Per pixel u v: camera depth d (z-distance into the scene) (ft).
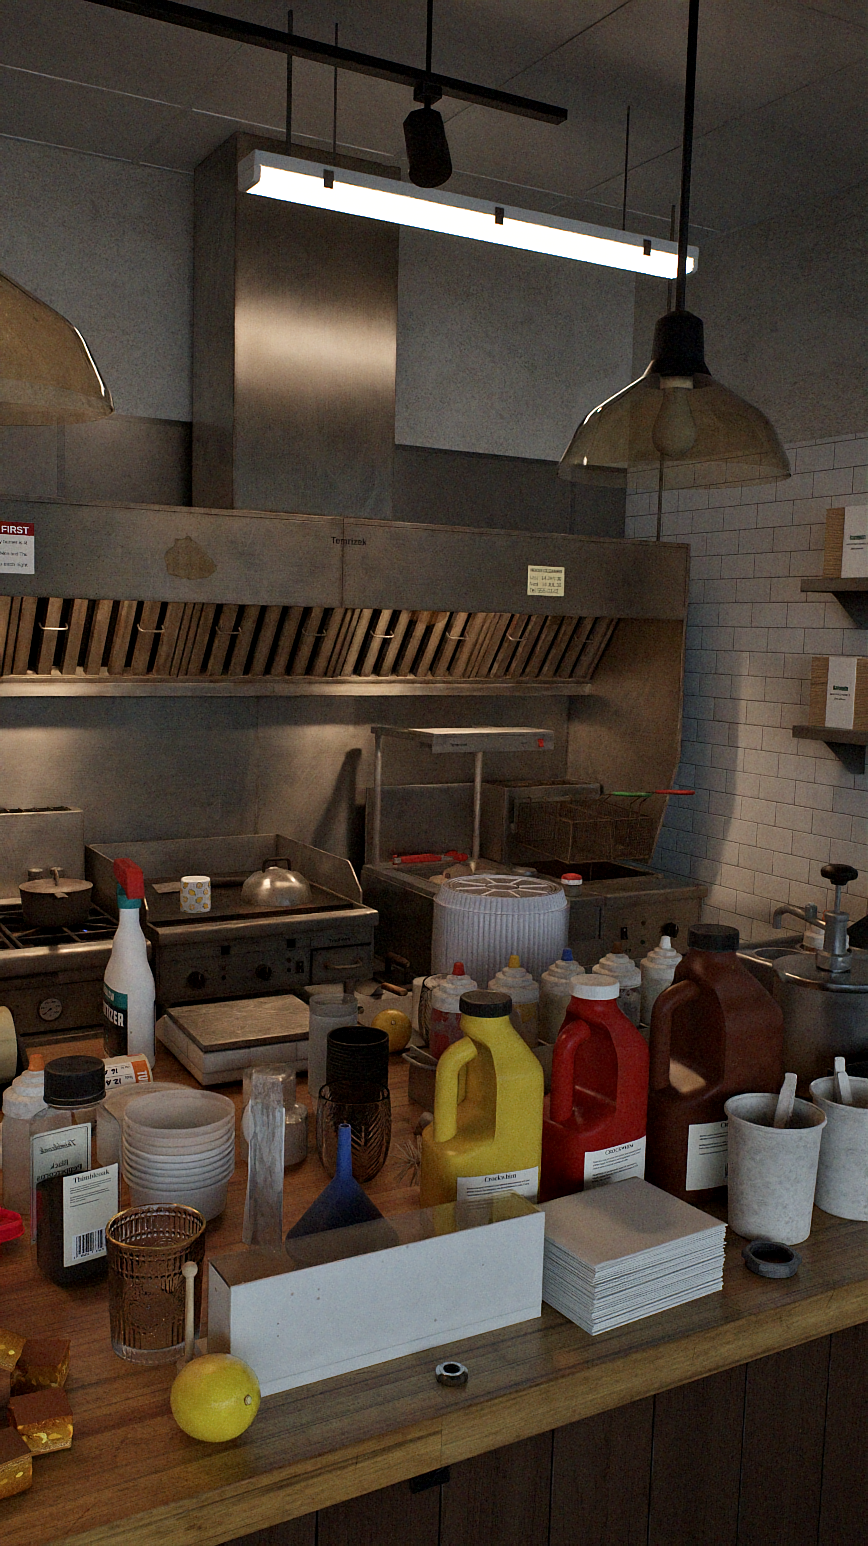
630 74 9.865
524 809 13.860
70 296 11.899
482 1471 4.471
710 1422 5.002
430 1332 3.621
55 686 11.743
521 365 14.365
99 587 10.304
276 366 11.586
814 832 12.839
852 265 12.196
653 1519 4.907
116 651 11.830
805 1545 5.362
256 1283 3.331
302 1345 3.420
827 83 9.933
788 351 12.942
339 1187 4.158
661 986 5.972
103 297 12.046
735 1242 4.314
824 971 5.699
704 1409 4.978
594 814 13.581
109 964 5.898
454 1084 4.192
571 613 12.599
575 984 4.431
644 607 13.035
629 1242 3.841
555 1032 5.700
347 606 11.400
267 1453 3.150
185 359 12.492
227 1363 3.173
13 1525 2.876
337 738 13.672
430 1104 5.416
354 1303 3.486
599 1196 4.150
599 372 14.892
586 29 9.132
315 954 11.031
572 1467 4.675
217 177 11.599
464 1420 3.354
